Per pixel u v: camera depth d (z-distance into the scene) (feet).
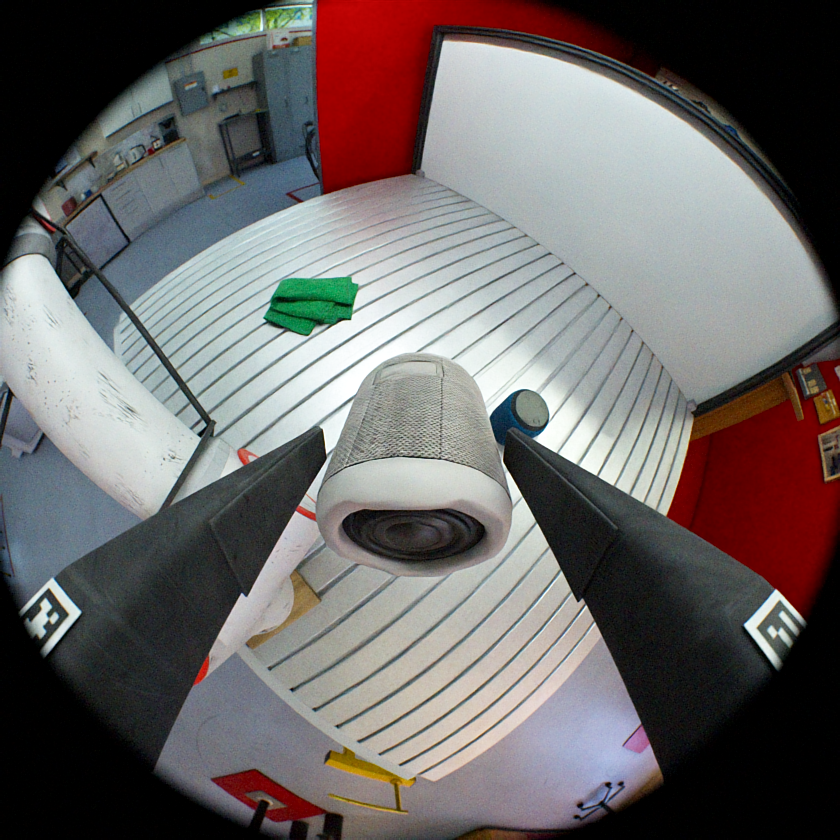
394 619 1.137
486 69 1.024
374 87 1.345
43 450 2.434
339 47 0.726
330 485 0.290
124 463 0.356
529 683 1.002
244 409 1.370
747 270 0.775
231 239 1.894
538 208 2.069
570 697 2.642
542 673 1.029
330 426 1.407
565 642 1.110
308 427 1.389
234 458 0.619
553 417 1.610
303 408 1.421
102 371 0.325
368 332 1.644
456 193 2.590
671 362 1.935
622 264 1.806
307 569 1.140
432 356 0.469
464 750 0.787
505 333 1.792
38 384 0.172
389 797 1.524
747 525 2.391
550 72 0.757
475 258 2.072
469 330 1.753
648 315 1.897
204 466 0.510
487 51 0.815
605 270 1.997
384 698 0.945
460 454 0.285
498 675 1.022
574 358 1.819
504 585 1.222
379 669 1.015
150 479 0.403
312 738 2.048
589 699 2.594
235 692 2.159
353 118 1.631
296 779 1.481
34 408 0.172
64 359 0.227
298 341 1.563
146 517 0.411
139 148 2.810
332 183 2.301
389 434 0.308
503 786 1.688
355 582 1.151
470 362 1.660
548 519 0.217
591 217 1.724
